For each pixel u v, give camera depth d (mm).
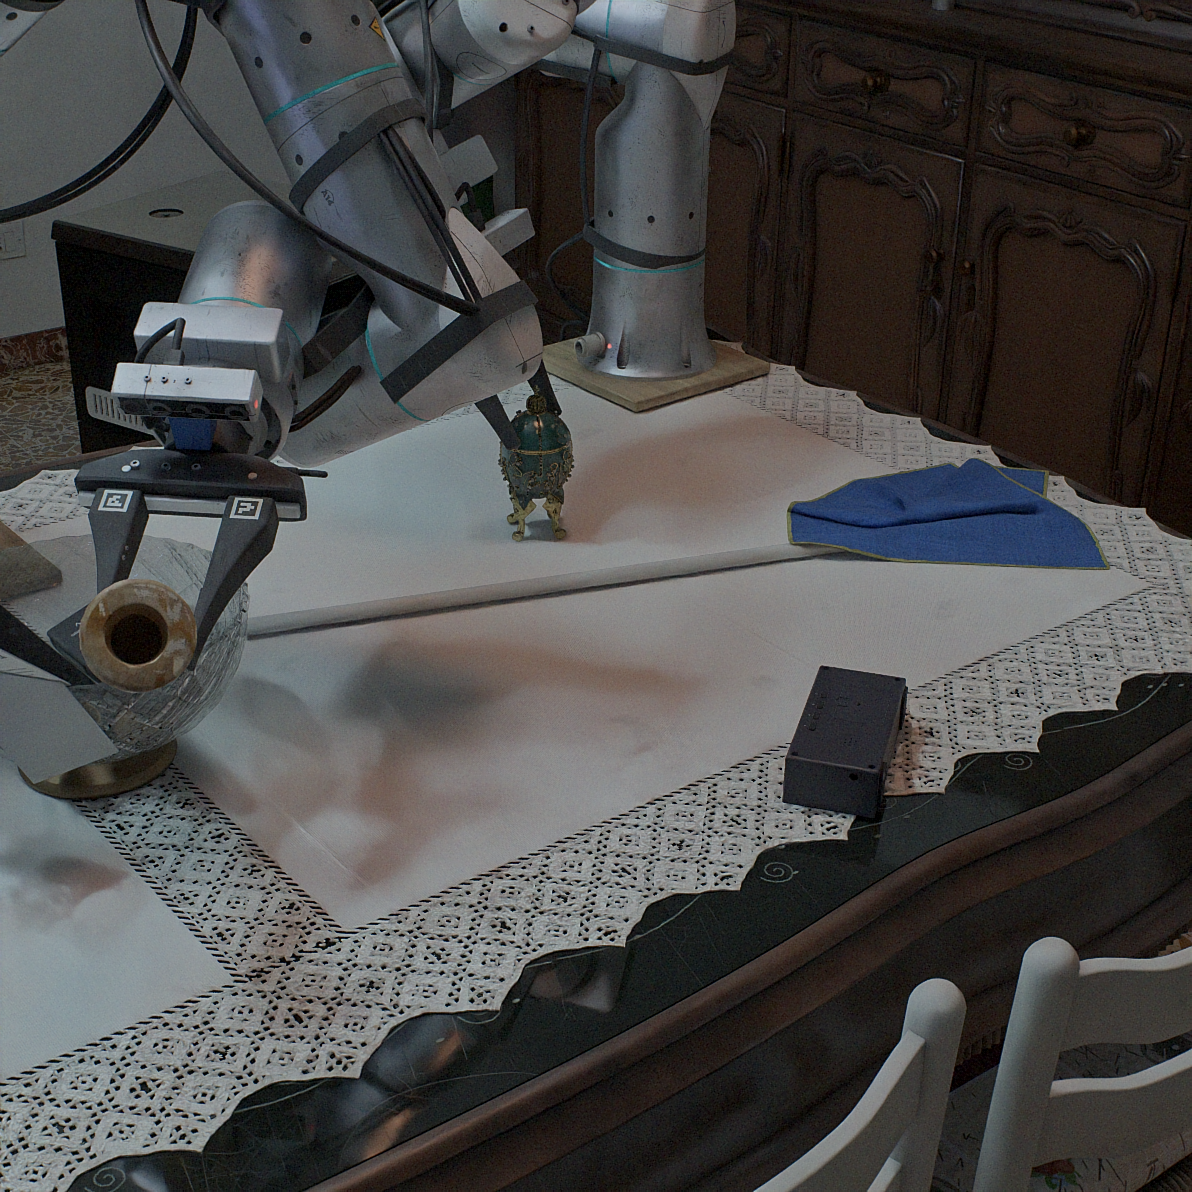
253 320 1204
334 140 1252
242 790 1312
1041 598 1598
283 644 1504
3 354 4275
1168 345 2845
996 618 1563
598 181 1969
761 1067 1151
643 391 1987
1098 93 2822
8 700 1189
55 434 3959
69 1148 997
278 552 1657
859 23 3172
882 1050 1227
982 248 3094
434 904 1197
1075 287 2972
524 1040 1082
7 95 4064
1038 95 2908
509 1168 1023
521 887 1213
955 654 1506
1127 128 2791
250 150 4468
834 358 3488
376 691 1439
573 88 3905
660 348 2011
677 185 1937
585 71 1919
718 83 1914
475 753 1360
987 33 2913
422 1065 1061
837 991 1169
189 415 1162
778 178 3466
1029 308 3062
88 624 1021
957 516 1706
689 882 1220
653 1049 1085
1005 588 1613
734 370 2050
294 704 1419
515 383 1306
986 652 1509
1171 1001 1185
